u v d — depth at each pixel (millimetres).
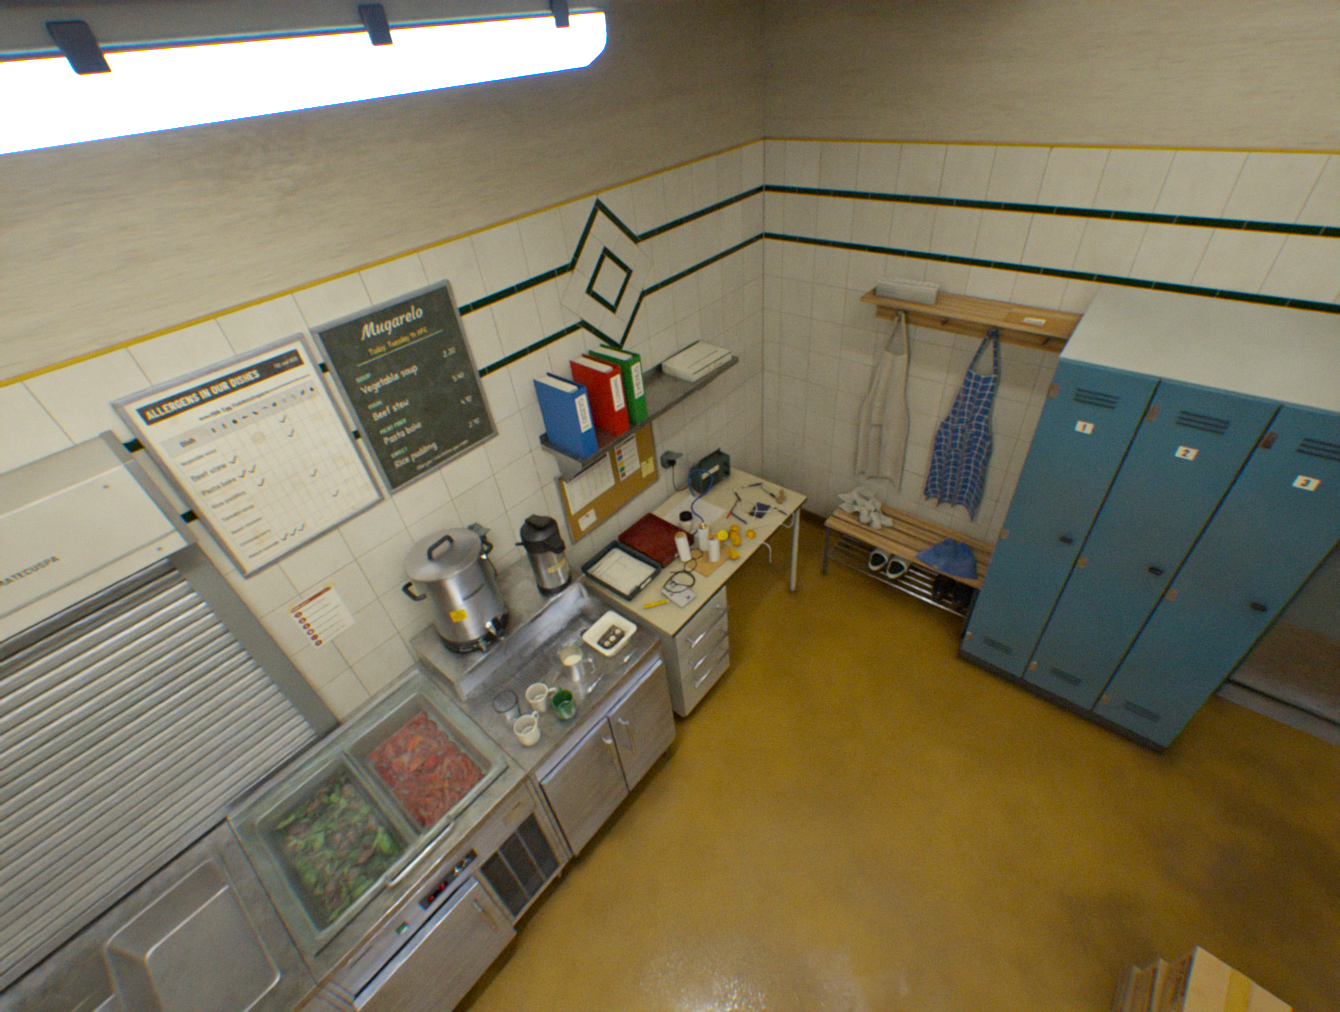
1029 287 2602
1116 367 2067
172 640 1696
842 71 2640
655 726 2655
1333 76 1796
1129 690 2667
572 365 2504
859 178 2823
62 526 1283
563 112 2117
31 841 1601
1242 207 2057
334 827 2002
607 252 2487
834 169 2876
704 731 3073
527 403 2438
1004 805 2671
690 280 2961
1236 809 2578
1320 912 2276
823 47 2639
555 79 2051
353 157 1668
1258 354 1972
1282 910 2291
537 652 2441
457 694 2266
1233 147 1997
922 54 2421
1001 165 2438
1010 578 2763
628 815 2777
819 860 2562
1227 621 2247
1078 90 2177
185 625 1709
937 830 2615
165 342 1487
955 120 2466
